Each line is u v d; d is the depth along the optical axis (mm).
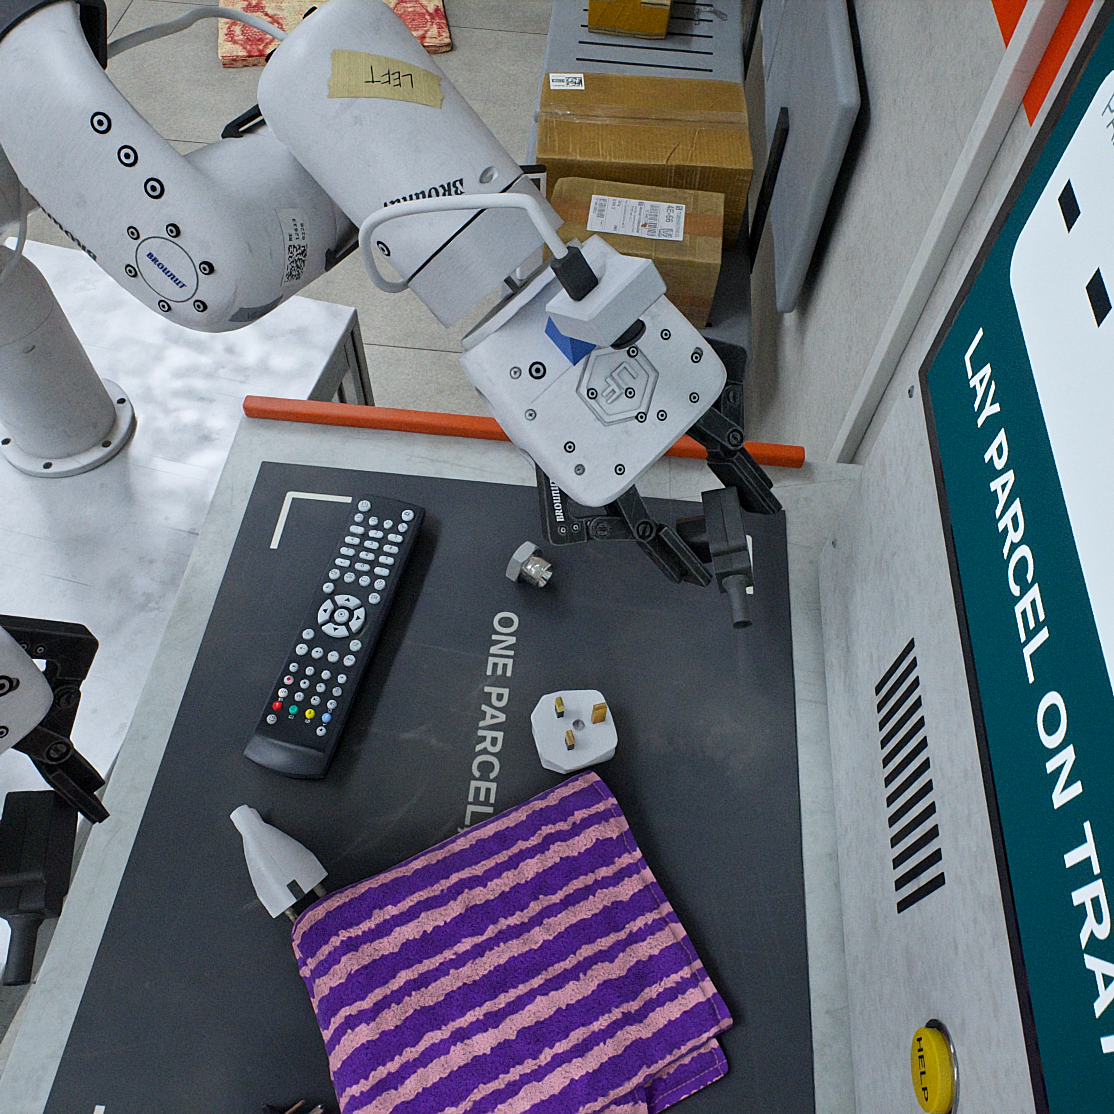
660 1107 490
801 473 732
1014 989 340
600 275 375
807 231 1117
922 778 445
